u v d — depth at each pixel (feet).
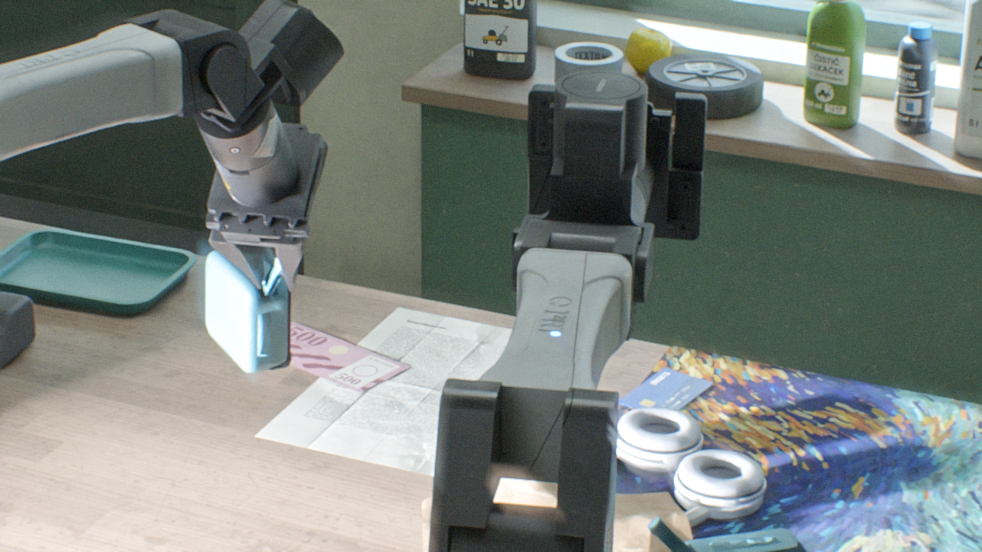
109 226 14.615
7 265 8.011
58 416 7.066
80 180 14.623
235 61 5.545
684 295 12.069
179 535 6.450
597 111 4.716
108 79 5.346
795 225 11.673
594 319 4.342
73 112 5.302
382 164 13.420
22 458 6.827
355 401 7.182
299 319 7.700
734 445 6.953
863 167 11.304
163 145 14.271
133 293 7.846
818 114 11.640
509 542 4.001
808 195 11.583
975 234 11.315
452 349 7.513
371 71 13.214
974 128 11.210
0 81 5.170
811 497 6.678
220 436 6.969
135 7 13.967
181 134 14.188
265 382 7.290
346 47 13.218
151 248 8.063
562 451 3.982
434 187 12.406
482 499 3.998
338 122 13.428
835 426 7.067
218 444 6.924
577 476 3.978
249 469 6.792
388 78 13.188
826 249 11.657
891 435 7.019
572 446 3.981
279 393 7.224
